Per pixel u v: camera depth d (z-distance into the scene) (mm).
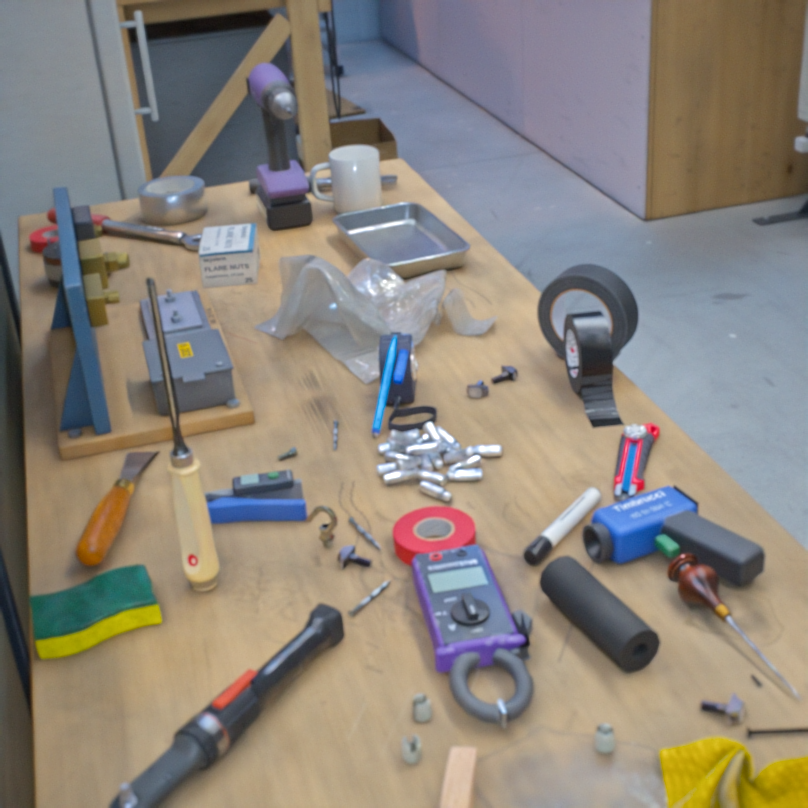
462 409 1409
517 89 5405
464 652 998
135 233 1980
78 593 1101
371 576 1137
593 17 4504
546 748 929
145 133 4061
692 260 4087
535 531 1183
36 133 2240
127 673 1039
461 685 965
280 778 920
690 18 4129
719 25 4170
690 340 3558
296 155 4238
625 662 985
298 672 1006
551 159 5160
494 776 908
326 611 1039
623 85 4370
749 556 1067
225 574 1155
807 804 860
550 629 1052
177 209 2026
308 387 1484
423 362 1522
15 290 2358
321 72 4023
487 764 919
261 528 1220
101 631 1074
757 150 4429
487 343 1558
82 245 1468
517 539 1173
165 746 958
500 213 4617
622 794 884
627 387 1429
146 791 881
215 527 1227
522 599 1091
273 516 1225
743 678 982
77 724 987
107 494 1243
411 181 2156
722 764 859
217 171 4185
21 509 1694
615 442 1320
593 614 1012
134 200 2167
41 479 1333
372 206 2015
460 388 1455
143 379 1493
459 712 970
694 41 4171
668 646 1022
